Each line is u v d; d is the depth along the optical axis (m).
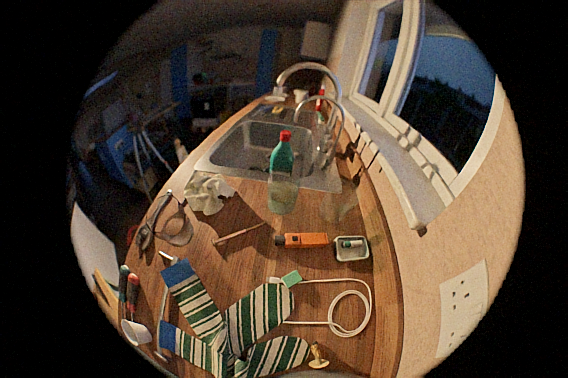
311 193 0.397
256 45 2.015
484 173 0.058
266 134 0.753
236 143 0.661
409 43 0.237
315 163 0.497
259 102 1.003
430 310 0.080
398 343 0.080
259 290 0.205
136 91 2.018
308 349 0.128
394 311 0.139
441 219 0.135
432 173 0.269
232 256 0.243
